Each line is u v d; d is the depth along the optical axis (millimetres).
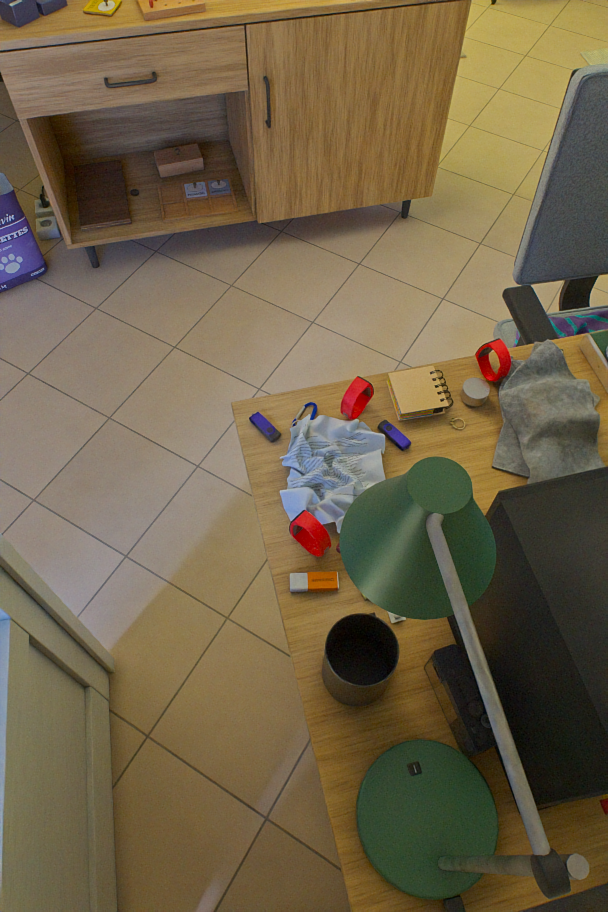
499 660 685
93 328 2048
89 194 2137
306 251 2240
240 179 2218
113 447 1823
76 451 1815
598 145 1153
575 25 3048
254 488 920
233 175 2228
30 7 1544
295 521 828
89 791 1240
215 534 1691
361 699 737
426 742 731
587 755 536
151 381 1944
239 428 972
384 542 471
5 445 1822
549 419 921
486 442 965
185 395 1919
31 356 1987
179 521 1709
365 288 2153
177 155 2208
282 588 845
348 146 1973
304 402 998
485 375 1026
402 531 456
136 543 1675
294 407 993
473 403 986
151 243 2250
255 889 1297
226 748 1429
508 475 936
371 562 485
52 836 1023
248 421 978
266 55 1694
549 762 613
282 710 1471
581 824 712
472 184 2438
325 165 2008
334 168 2025
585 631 537
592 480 612
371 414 988
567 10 3119
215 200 2154
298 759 1420
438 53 1802
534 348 1017
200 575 1633
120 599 1599
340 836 703
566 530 584
